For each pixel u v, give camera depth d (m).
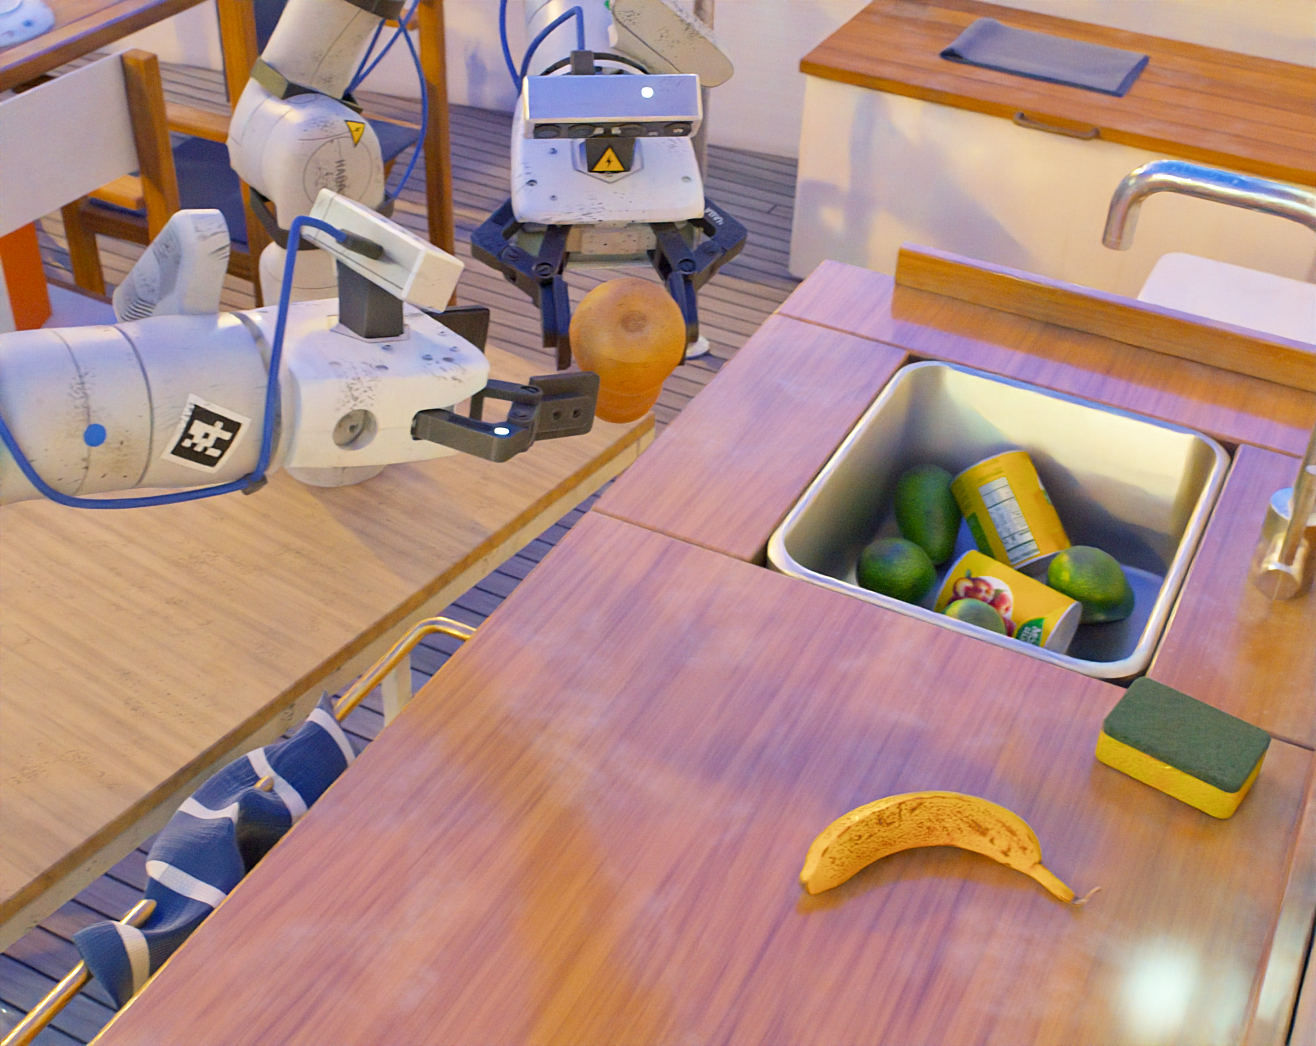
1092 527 1.532
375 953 0.960
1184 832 1.062
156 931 0.983
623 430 1.504
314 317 0.770
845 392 1.471
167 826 1.049
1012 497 1.463
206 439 0.695
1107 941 0.989
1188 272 2.753
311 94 1.264
